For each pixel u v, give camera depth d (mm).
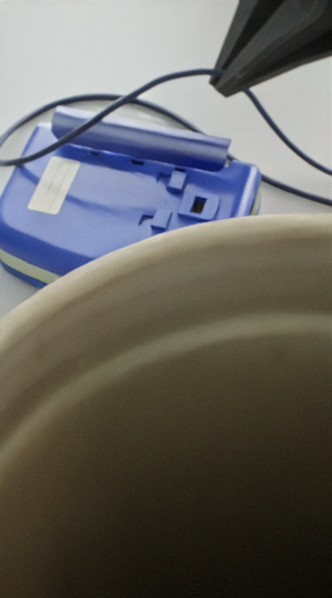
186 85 789
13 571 475
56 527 489
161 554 534
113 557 518
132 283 455
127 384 480
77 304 448
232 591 562
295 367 492
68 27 821
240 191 700
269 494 532
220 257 459
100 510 503
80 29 819
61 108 721
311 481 528
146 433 497
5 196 708
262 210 735
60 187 708
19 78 800
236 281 468
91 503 498
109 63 802
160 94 786
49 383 462
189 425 503
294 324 482
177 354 482
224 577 556
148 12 823
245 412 505
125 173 711
